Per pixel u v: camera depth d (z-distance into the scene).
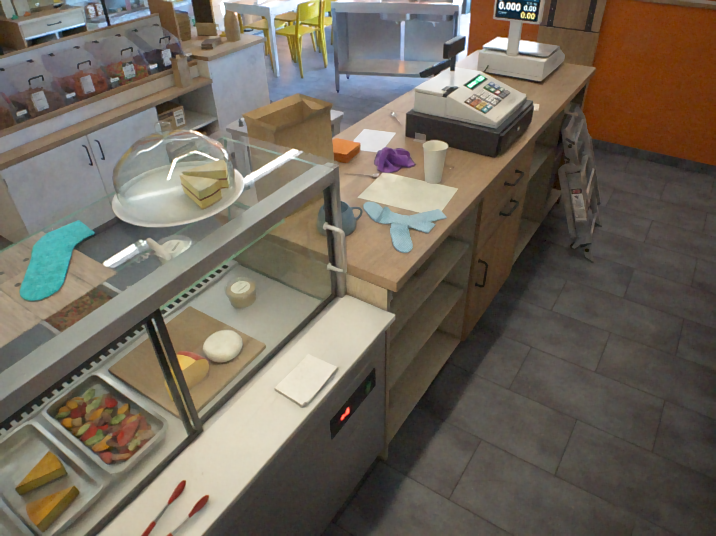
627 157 4.018
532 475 1.940
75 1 5.393
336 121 2.604
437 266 1.942
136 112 3.214
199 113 3.892
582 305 2.682
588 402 2.196
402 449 2.048
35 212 2.878
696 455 1.974
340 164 2.017
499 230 2.263
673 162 3.870
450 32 5.195
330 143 1.734
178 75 3.440
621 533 1.751
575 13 3.674
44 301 0.908
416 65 5.291
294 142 1.605
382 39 5.484
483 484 1.918
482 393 2.254
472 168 1.962
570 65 2.955
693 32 3.376
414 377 2.200
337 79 5.251
